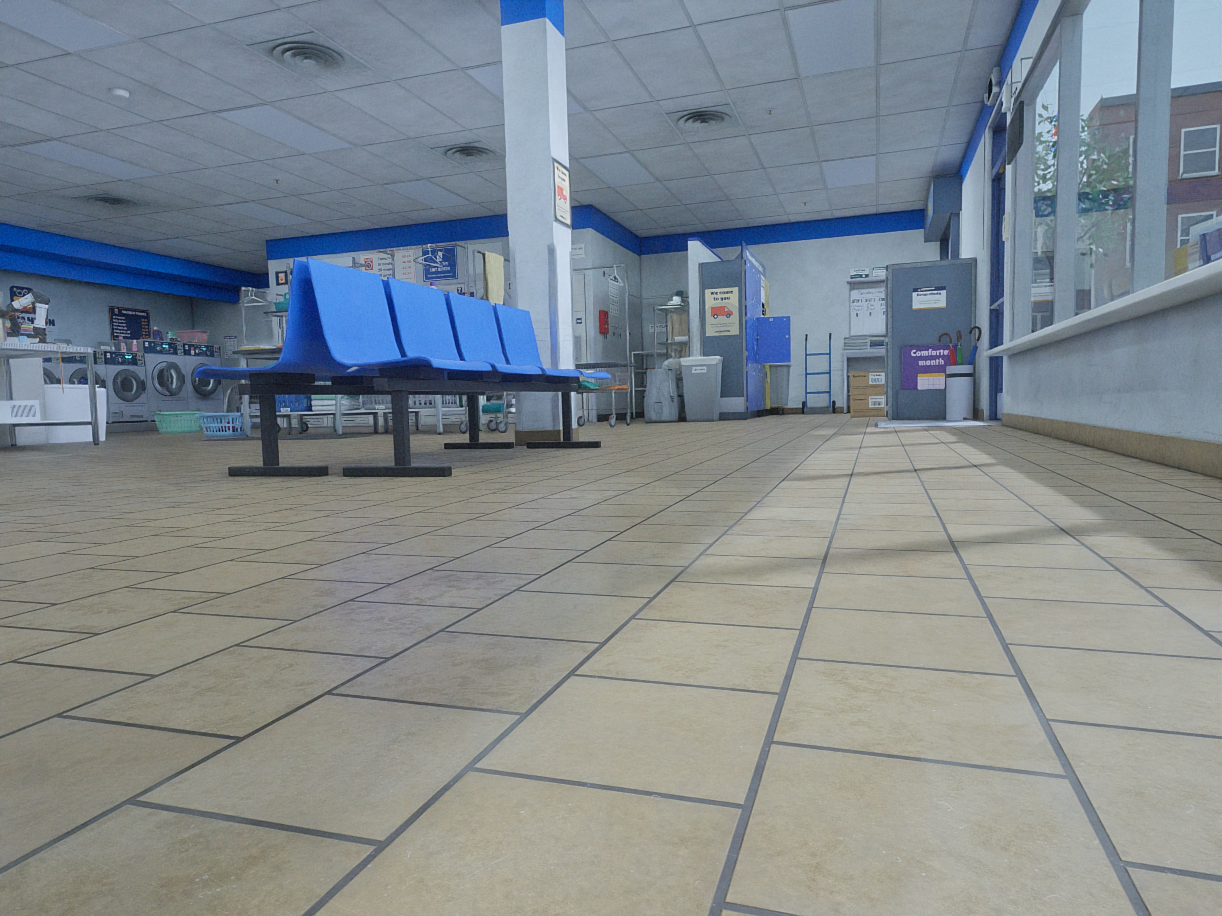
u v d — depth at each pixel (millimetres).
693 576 1178
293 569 1317
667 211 10898
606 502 2077
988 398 7106
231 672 806
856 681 729
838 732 621
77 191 9280
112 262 12188
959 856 453
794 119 7458
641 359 12657
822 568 1210
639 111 7130
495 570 1261
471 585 1160
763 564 1250
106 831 508
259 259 13593
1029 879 431
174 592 1175
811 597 1037
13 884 456
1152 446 2767
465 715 675
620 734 627
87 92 6466
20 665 854
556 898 423
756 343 10276
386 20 5359
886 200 10674
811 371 11876
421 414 11455
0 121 7063
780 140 8049
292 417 12187
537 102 4846
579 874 444
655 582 1146
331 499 2328
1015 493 2034
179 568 1356
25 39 5560
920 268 7846
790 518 1716
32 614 1072
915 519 1657
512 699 708
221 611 1054
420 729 648
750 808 510
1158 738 600
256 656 856
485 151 8104
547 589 1122
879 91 6840
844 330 11681
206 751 621
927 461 3055
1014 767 558
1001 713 650
